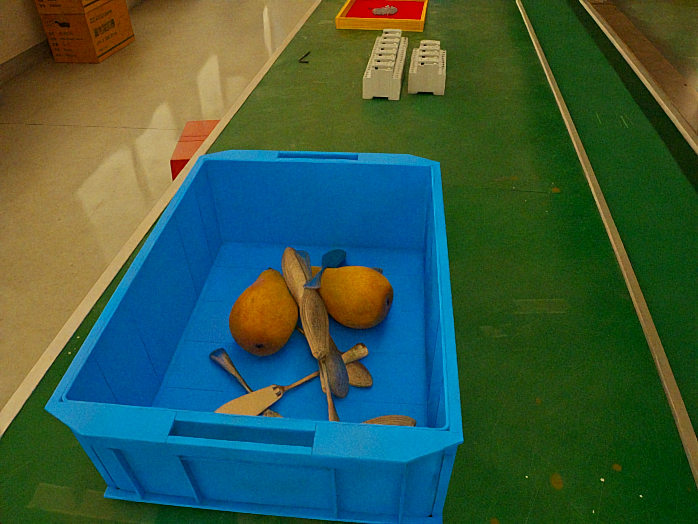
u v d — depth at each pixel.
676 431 0.506
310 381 0.550
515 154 0.942
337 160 0.640
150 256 0.512
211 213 0.681
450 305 0.446
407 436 0.351
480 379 0.562
